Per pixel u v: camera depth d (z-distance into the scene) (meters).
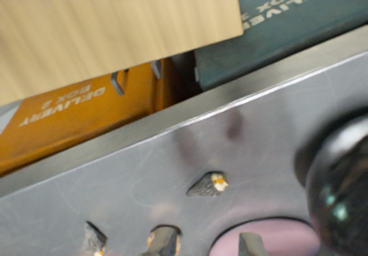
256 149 0.303
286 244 0.358
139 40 0.208
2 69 0.213
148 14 0.197
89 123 0.544
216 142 0.294
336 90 0.266
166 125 0.289
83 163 0.302
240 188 0.338
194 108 0.290
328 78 0.258
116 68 0.219
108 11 0.194
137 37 0.206
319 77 0.257
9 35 0.198
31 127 0.628
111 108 0.557
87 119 0.559
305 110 0.277
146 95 0.546
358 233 0.210
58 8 0.191
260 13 0.579
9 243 0.375
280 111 0.276
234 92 0.282
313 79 0.258
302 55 0.279
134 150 0.293
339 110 0.280
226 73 0.479
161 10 0.197
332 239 0.233
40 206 0.334
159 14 0.198
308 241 0.366
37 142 0.565
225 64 0.496
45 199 0.327
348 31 0.453
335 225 0.224
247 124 0.283
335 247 0.236
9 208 0.333
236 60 0.489
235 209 0.360
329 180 0.228
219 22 0.204
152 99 0.552
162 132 0.284
